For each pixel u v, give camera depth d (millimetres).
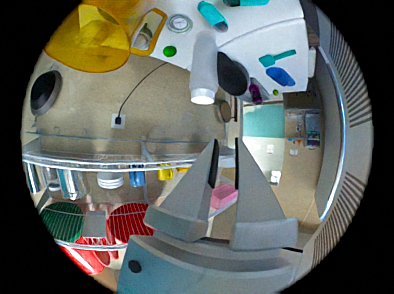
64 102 239
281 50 246
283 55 254
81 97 320
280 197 1341
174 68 703
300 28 96
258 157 2940
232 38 275
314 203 759
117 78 456
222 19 174
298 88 459
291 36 153
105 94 423
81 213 216
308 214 772
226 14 168
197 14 181
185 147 806
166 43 321
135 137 567
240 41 280
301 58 224
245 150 57
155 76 617
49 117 165
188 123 816
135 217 487
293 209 1059
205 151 66
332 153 489
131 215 473
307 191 950
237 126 2268
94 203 343
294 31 124
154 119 642
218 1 122
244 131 3400
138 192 567
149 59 568
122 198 491
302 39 133
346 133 144
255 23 173
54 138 202
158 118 659
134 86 536
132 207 498
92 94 367
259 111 2979
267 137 2755
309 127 956
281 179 1409
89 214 249
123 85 489
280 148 2407
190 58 433
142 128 594
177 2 129
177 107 747
